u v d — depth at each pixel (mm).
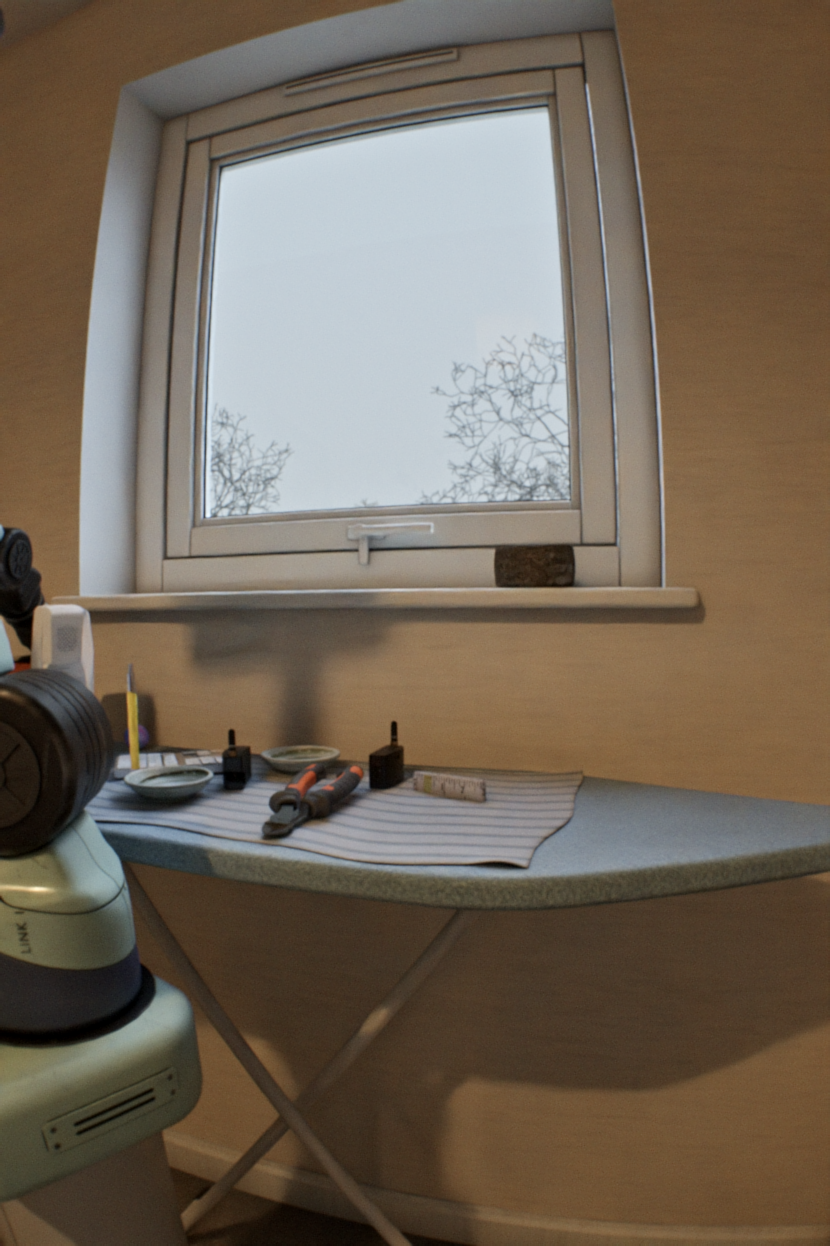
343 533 1195
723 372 867
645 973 935
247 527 1245
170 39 1081
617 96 1009
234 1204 1104
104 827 658
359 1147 1081
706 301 866
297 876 589
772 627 869
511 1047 995
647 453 1044
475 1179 1024
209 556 1281
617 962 946
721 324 862
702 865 560
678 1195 928
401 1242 759
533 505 1117
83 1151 399
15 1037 429
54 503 1178
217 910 1124
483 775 876
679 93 846
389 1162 1067
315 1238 1031
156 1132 452
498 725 978
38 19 1149
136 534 1305
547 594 915
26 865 447
